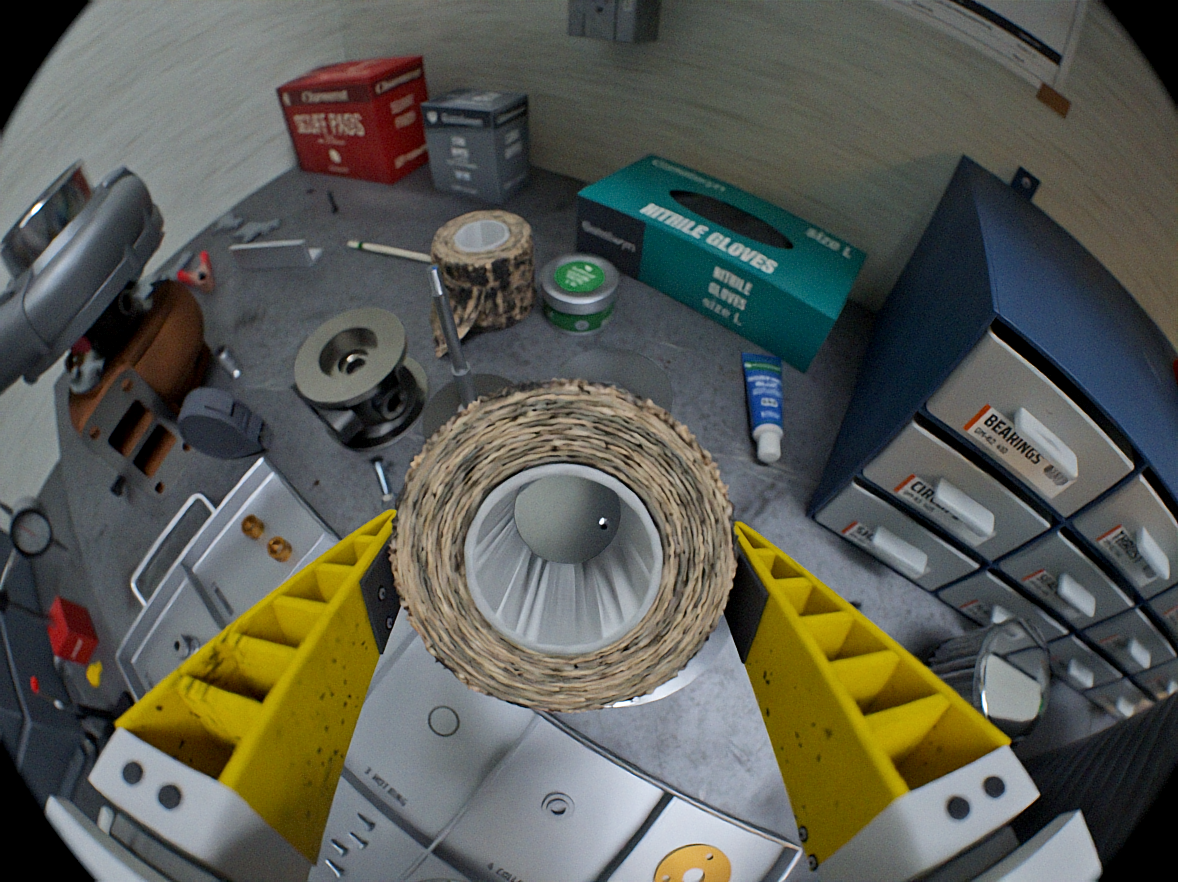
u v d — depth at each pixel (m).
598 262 0.361
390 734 0.210
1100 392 0.112
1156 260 0.152
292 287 0.402
